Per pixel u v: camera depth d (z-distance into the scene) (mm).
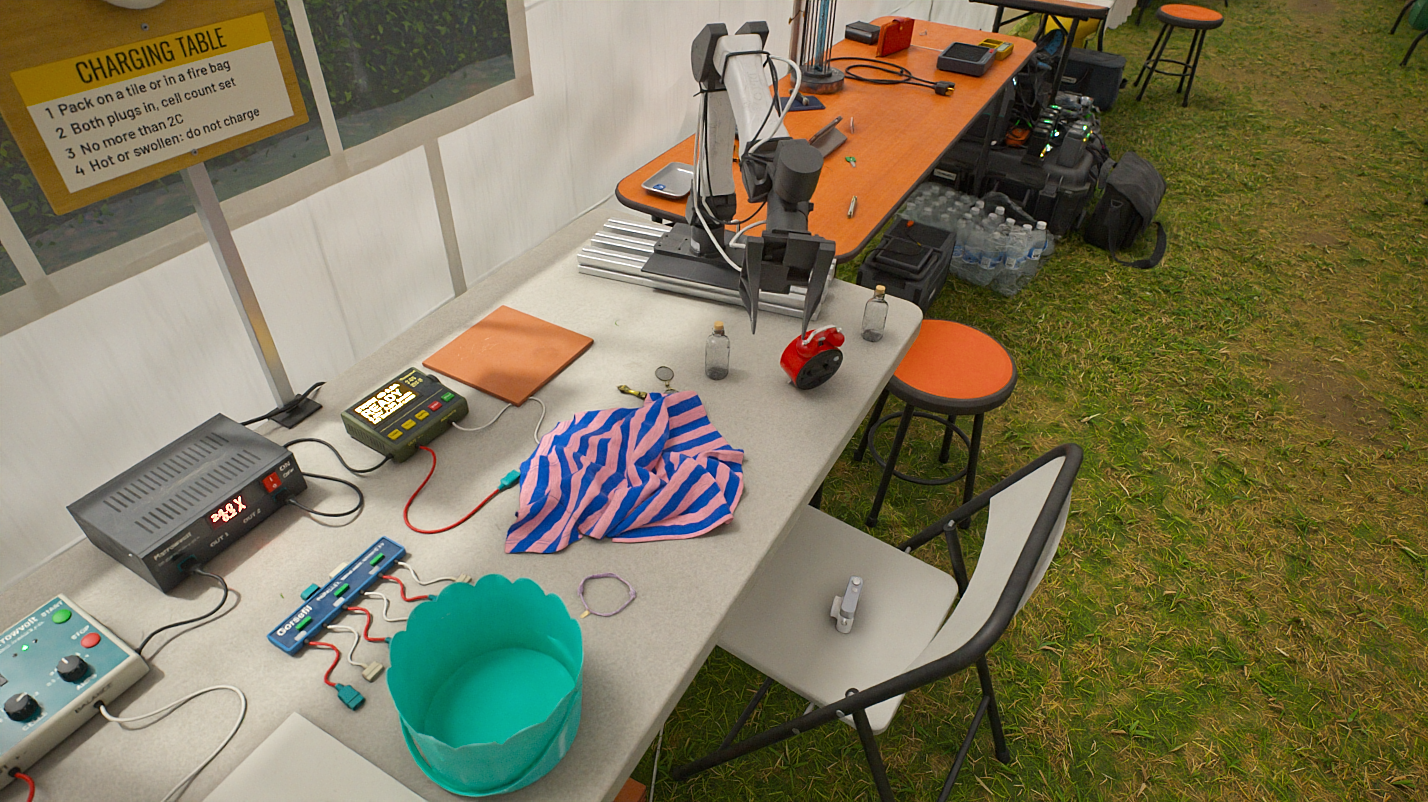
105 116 862
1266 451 2331
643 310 1467
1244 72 5019
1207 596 1928
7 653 842
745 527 1079
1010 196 3201
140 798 788
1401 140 4223
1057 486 1062
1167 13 4298
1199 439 2361
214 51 936
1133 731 1647
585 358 1352
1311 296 2997
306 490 1104
